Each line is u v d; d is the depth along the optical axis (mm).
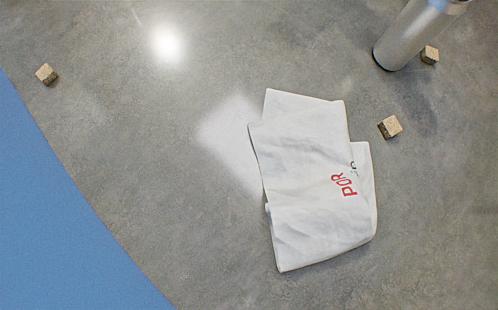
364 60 408
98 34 414
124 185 355
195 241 340
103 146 368
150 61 400
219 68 398
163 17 422
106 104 383
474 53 423
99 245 287
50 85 391
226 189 356
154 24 418
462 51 423
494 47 428
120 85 390
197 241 340
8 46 411
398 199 356
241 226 346
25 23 423
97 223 327
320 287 328
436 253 337
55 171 324
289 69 400
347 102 389
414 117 386
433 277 329
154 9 426
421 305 320
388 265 334
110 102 384
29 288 154
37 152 313
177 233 342
